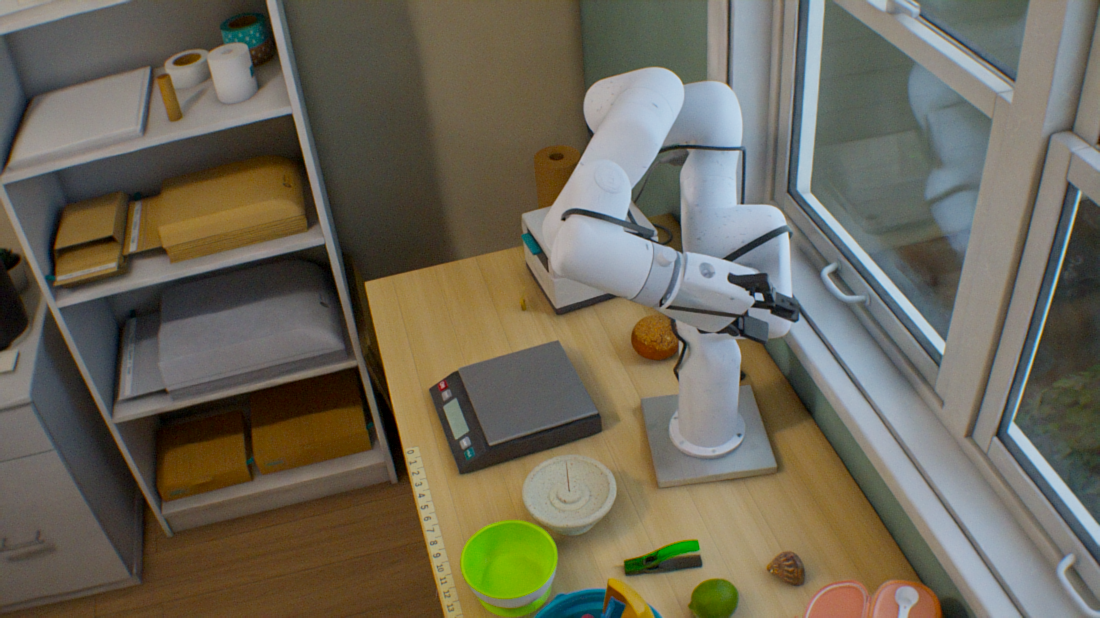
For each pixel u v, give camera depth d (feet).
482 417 5.401
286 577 8.284
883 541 4.745
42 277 6.764
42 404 7.011
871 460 4.752
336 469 8.811
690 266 3.826
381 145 8.433
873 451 4.513
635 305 6.321
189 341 7.829
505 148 8.809
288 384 9.353
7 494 7.185
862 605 4.160
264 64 7.185
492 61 8.260
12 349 7.087
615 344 6.044
